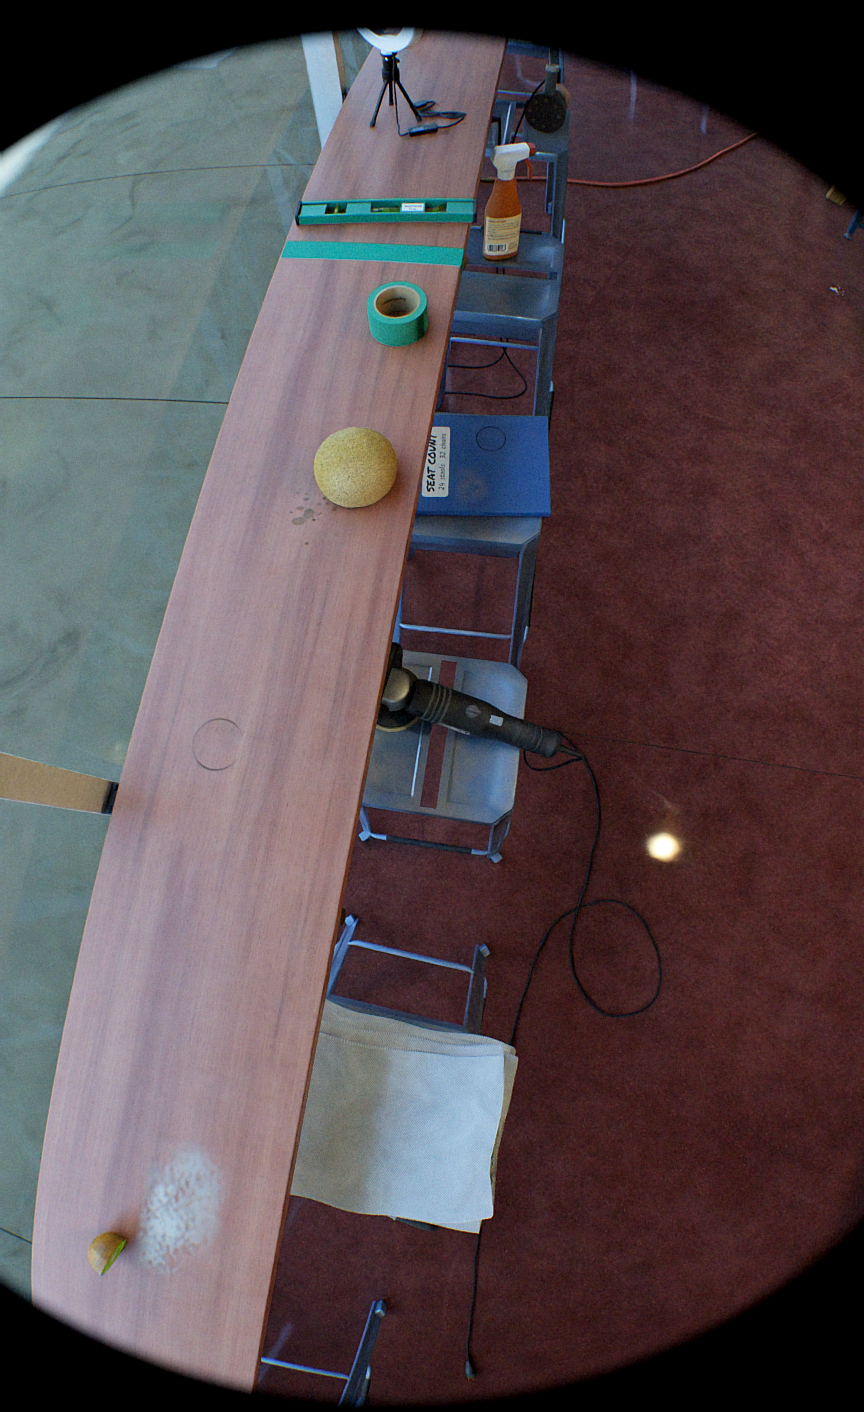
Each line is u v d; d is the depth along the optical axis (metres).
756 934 1.684
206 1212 0.684
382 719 1.095
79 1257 0.674
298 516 0.895
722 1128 1.566
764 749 1.806
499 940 1.739
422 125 1.105
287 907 0.766
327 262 1.016
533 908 1.752
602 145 2.495
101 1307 0.655
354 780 0.797
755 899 1.707
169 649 0.860
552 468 2.081
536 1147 1.598
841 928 1.665
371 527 0.882
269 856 0.782
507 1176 1.585
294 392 0.950
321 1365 1.473
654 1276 1.478
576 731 1.862
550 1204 1.557
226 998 0.745
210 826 0.797
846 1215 1.454
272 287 1.011
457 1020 1.696
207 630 0.863
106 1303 0.656
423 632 1.974
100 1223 0.685
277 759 0.811
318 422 0.932
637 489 2.039
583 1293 1.484
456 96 1.130
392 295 0.944
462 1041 0.948
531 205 2.405
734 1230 1.489
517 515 1.206
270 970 0.749
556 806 1.815
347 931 1.657
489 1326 1.479
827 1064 1.579
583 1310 1.470
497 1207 1.566
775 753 1.800
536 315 1.329
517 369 2.191
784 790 1.772
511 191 1.209
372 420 0.925
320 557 0.876
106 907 0.782
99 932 0.775
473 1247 1.543
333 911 0.760
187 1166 0.699
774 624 1.894
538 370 1.466
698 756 1.817
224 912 0.770
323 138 1.326
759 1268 1.447
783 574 1.931
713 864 1.741
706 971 1.673
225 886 0.777
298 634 0.851
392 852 1.819
